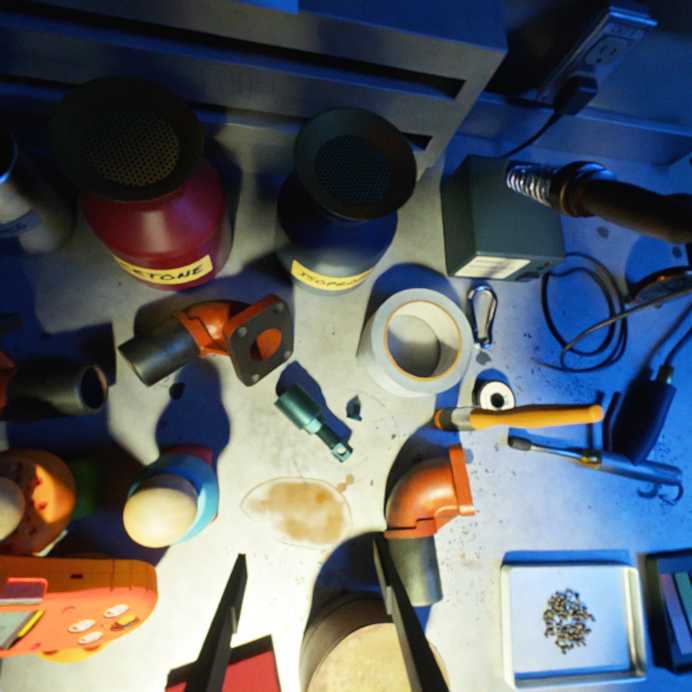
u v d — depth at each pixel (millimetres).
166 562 356
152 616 346
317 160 307
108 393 375
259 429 397
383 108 351
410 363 445
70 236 398
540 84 462
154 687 336
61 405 319
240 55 308
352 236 345
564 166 342
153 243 318
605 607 429
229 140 401
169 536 260
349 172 311
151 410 380
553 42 447
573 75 431
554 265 437
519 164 441
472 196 420
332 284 397
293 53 319
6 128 304
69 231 393
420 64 309
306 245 349
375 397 429
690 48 457
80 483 332
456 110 354
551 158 553
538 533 435
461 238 438
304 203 342
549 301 502
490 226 416
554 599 416
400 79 336
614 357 505
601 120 505
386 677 314
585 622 421
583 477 460
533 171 388
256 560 372
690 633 443
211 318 363
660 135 533
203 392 393
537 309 496
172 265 343
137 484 298
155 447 374
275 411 404
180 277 370
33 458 285
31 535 272
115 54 297
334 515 394
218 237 357
